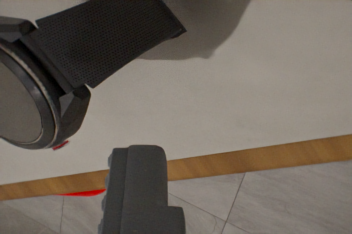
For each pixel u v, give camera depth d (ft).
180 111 0.794
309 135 0.717
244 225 5.608
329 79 0.665
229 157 0.801
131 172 0.477
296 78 0.684
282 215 5.314
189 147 0.820
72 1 0.781
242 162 0.795
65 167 0.975
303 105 0.698
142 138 0.855
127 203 0.444
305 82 0.681
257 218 5.479
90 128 0.896
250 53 0.695
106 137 0.890
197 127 0.794
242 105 0.740
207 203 5.688
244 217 5.552
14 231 7.641
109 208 0.443
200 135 0.799
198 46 0.725
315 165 4.854
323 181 4.901
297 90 0.692
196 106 0.776
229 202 5.542
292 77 0.686
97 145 0.909
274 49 0.677
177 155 0.840
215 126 0.779
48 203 6.945
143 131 0.846
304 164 0.752
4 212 7.512
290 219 5.294
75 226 6.933
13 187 1.087
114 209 0.442
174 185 5.773
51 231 7.231
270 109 0.723
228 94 0.741
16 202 7.257
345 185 4.818
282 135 0.735
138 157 0.493
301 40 0.656
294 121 0.716
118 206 0.445
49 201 6.914
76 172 0.969
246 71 0.711
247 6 0.665
